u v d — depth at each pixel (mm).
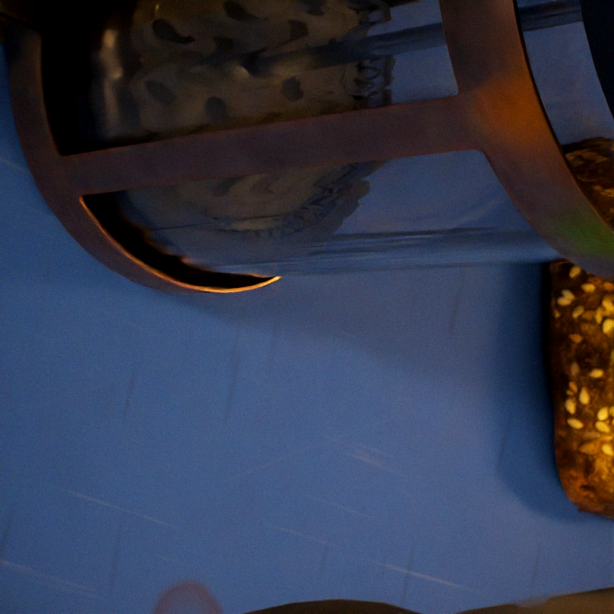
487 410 426
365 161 253
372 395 395
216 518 359
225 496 361
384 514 397
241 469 364
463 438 419
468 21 225
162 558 347
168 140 284
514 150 230
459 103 232
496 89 226
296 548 376
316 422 381
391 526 399
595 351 427
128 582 341
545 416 444
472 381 422
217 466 359
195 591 354
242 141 270
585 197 229
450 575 415
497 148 232
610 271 249
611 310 425
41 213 327
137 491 343
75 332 332
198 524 355
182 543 351
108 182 303
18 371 322
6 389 320
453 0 226
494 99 227
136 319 344
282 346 374
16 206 322
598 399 428
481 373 425
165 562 348
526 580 437
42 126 310
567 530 451
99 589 335
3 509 318
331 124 253
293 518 375
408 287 405
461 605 418
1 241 320
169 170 288
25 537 322
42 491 325
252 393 367
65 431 330
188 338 354
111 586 337
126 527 341
